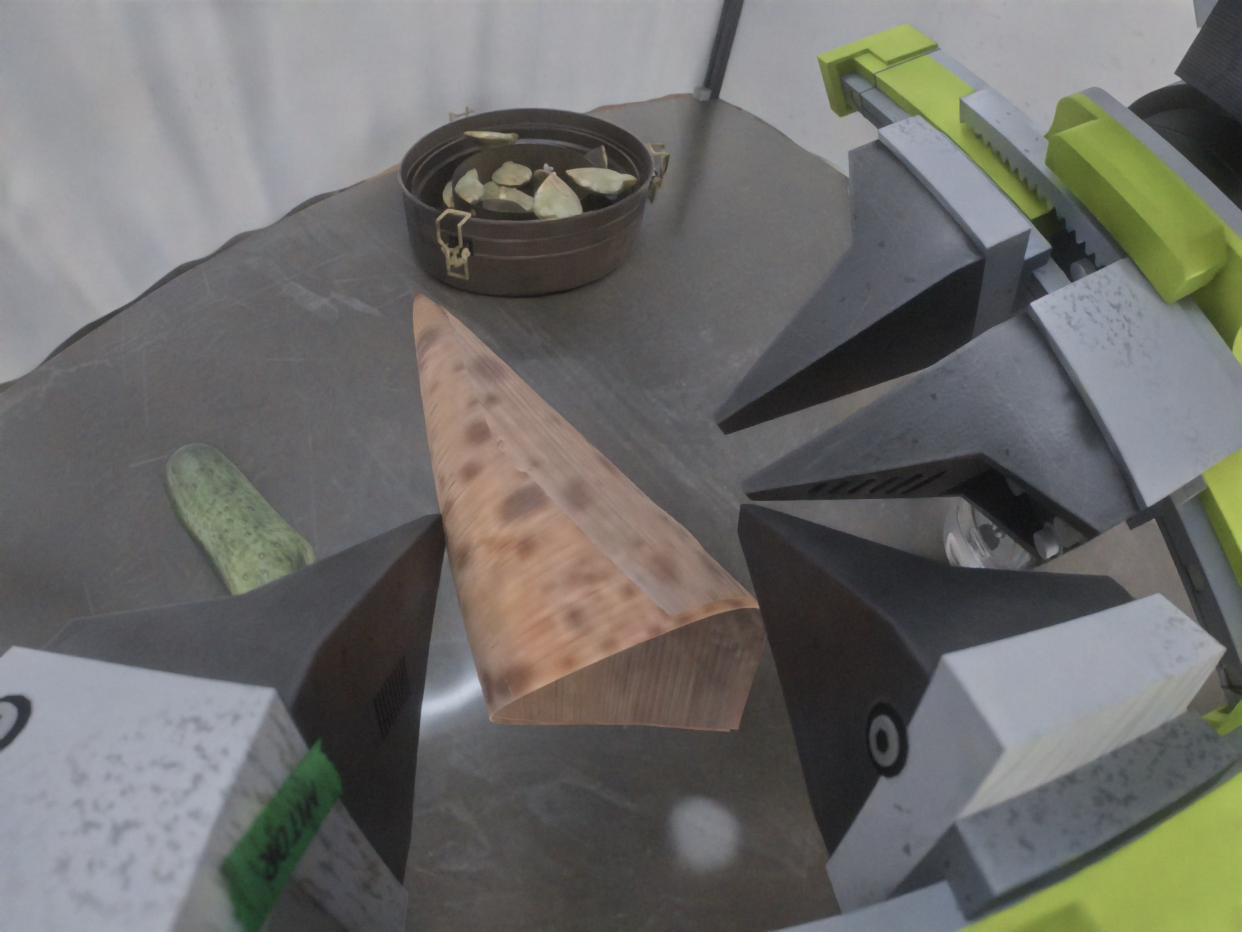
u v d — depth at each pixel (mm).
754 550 93
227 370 344
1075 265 77
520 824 239
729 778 265
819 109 578
